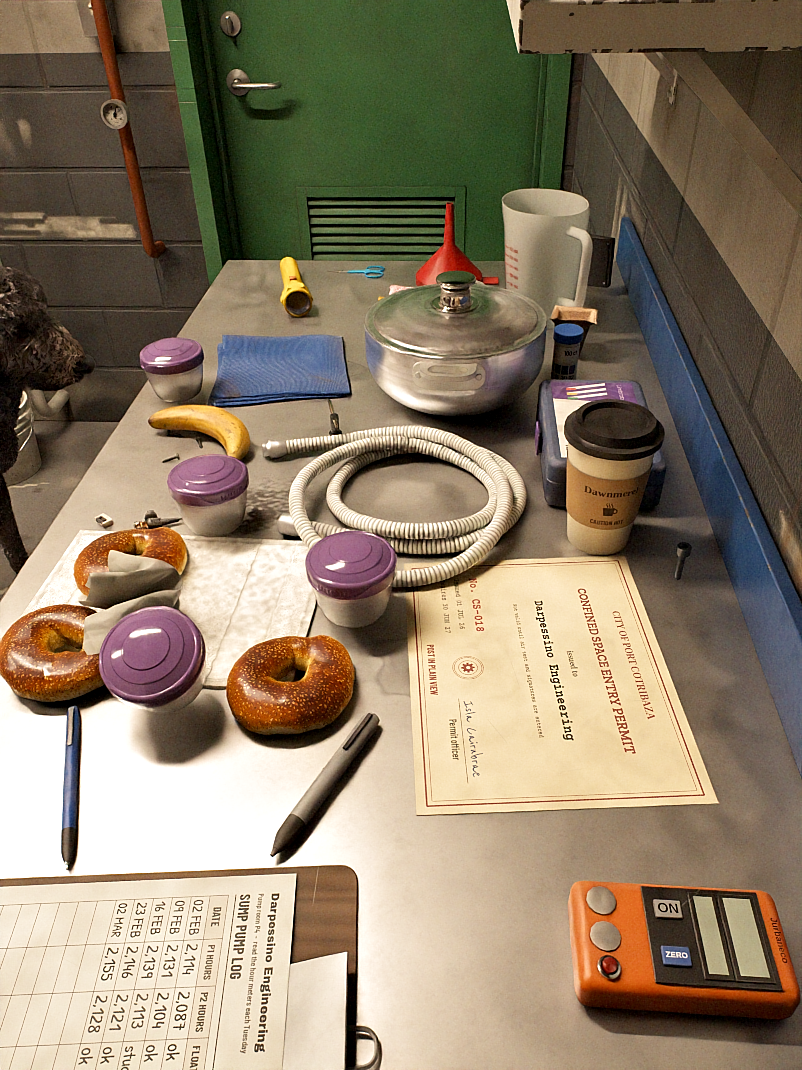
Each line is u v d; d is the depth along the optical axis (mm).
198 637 641
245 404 1069
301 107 2347
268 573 801
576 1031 480
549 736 646
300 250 2597
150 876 559
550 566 806
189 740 651
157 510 894
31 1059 471
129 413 1062
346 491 914
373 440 938
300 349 1171
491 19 2183
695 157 1014
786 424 703
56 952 518
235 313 1305
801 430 671
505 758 630
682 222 1067
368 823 590
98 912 538
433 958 515
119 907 540
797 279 688
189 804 606
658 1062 467
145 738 654
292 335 1236
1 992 500
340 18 2207
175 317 2588
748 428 797
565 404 941
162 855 574
